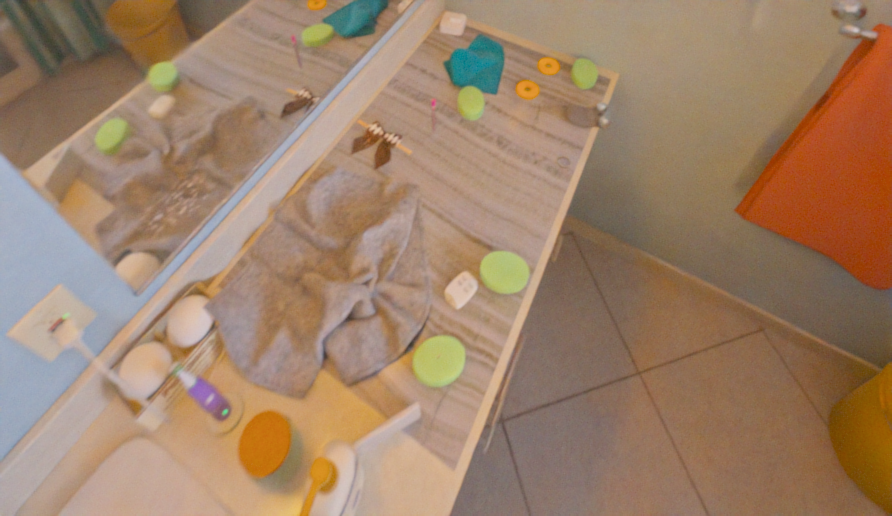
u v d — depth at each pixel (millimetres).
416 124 1235
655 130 1406
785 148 1179
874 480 1283
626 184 1598
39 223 630
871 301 1357
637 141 1466
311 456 764
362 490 734
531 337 1622
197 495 723
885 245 1094
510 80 1342
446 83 1336
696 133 1338
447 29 1473
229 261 982
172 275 874
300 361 846
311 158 1135
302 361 846
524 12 1407
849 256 1171
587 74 1319
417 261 977
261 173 1016
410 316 904
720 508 1317
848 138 1012
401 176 1126
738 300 1625
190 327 805
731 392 1506
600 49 1343
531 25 1421
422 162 1153
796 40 1061
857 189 1067
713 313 1670
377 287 924
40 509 722
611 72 1361
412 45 1432
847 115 984
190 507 714
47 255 653
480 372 843
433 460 759
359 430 787
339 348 849
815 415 1463
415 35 1428
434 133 1214
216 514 708
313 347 832
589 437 1430
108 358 782
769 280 1512
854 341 1475
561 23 1361
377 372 845
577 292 1724
